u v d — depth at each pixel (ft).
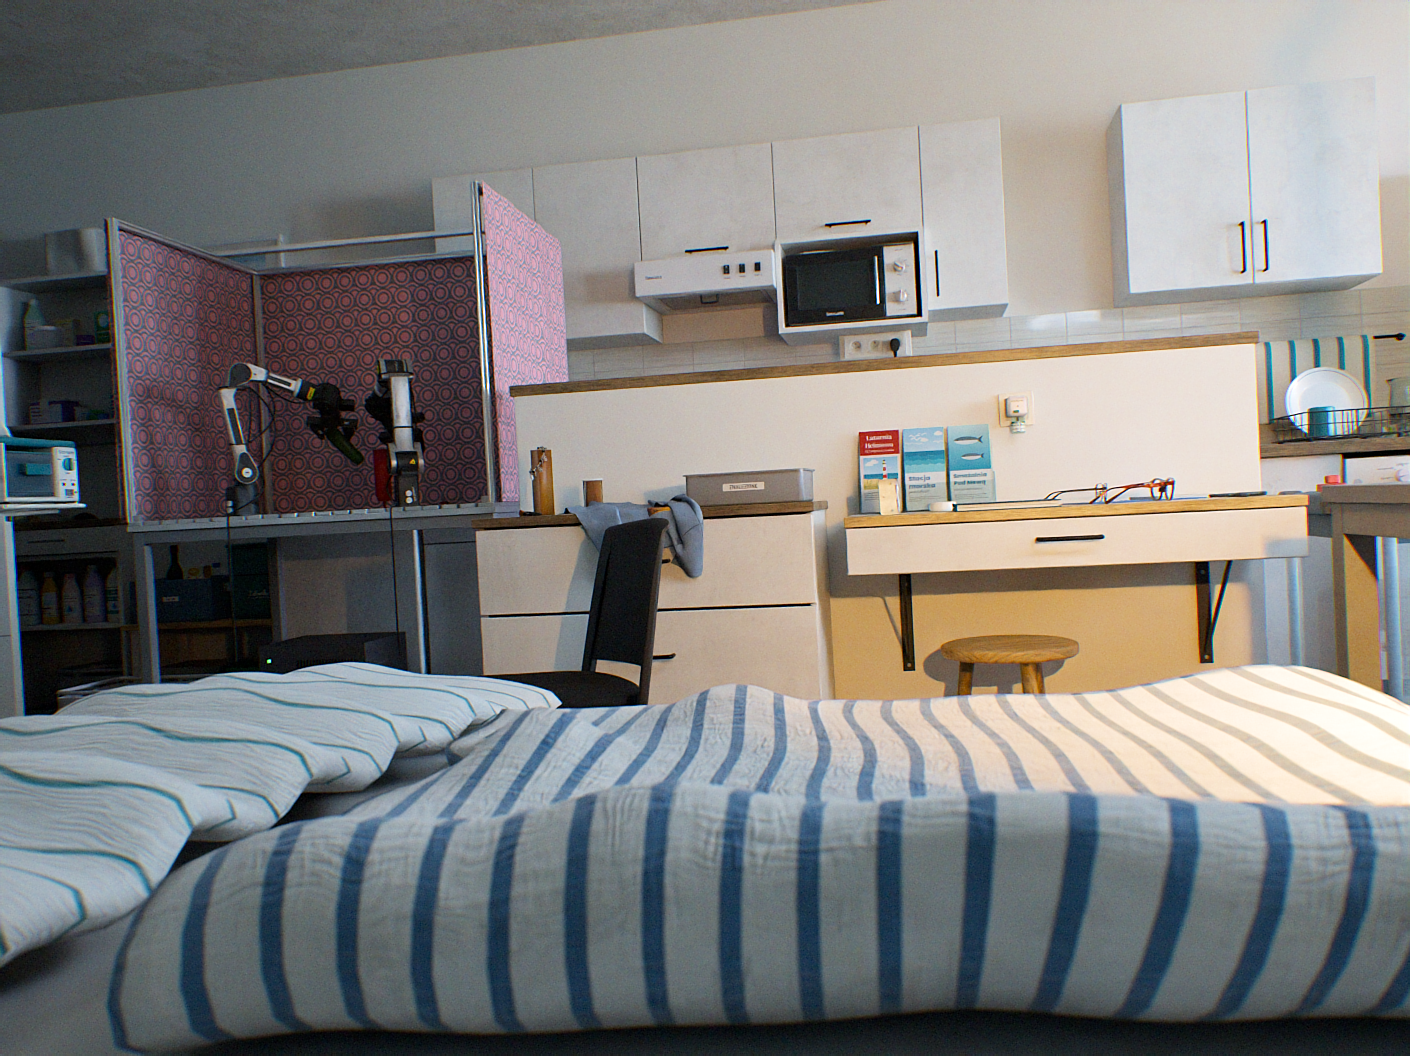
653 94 15.414
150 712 4.162
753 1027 2.217
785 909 2.008
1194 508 8.147
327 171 16.265
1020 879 1.945
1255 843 1.950
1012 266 14.661
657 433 10.207
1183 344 9.408
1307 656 9.225
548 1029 2.088
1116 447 9.528
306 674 5.534
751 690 4.136
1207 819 1.981
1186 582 9.461
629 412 10.246
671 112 15.378
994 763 3.335
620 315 14.469
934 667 9.839
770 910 2.010
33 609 16.277
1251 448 9.345
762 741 3.757
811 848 2.050
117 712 4.196
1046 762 3.314
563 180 14.550
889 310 13.696
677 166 14.289
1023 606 9.695
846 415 9.911
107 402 16.947
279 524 11.071
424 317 13.582
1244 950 1.898
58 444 9.163
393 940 2.061
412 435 11.089
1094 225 14.473
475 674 14.004
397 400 11.051
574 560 8.976
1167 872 1.921
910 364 9.797
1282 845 1.952
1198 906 1.902
